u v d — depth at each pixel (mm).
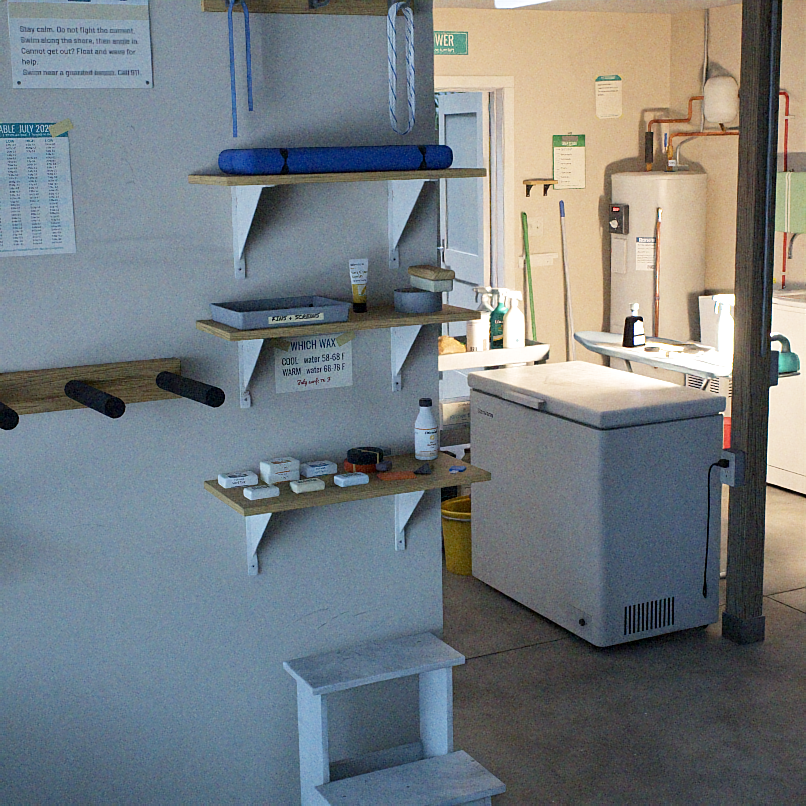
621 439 4393
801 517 6114
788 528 5949
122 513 3083
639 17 8062
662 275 7726
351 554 3365
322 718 3119
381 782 3148
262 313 2910
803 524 6004
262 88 3063
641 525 4489
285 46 3071
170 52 2957
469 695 4240
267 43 3051
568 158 7992
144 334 3036
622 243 7797
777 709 4091
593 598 4498
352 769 3333
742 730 3953
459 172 3019
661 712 4087
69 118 2884
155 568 3141
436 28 7485
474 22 7583
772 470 6573
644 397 4563
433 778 3162
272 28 3051
